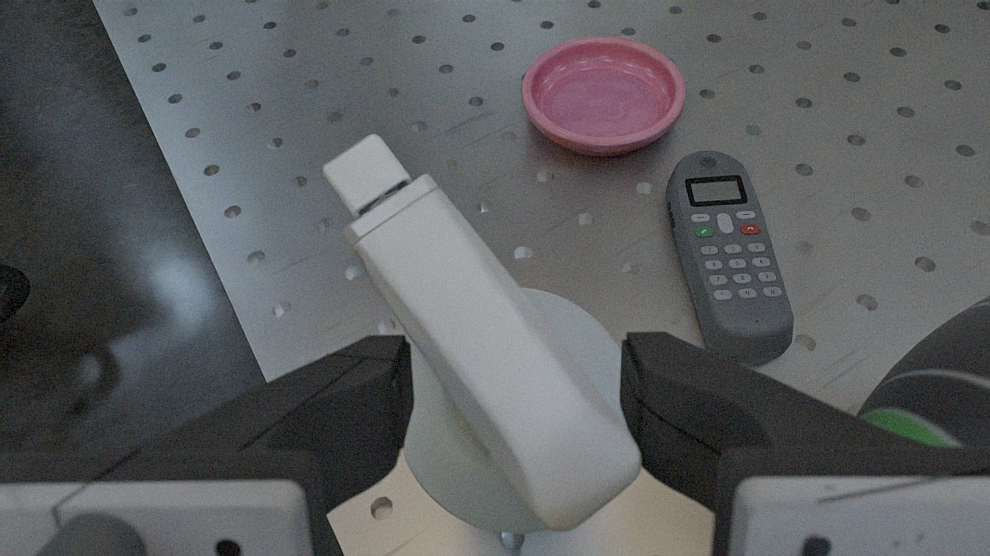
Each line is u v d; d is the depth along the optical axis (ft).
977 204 1.480
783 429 0.317
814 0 1.938
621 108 1.686
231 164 1.691
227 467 0.239
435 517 1.158
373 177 0.433
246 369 4.123
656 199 1.543
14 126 5.571
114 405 4.035
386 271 0.415
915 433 0.635
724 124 1.670
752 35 1.864
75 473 0.238
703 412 0.368
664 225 1.497
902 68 1.749
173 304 4.438
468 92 1.798
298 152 1.702
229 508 0.218
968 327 0.690
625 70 1.759
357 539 1.144
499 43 1.919
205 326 4.323
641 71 1.739
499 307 0.402
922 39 1.810
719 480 0.246
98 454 0.250
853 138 1.635
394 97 1.804
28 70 6.001
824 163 1.576
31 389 4.132
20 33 6.337
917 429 0.636
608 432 0.386
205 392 4.048
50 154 5.351
